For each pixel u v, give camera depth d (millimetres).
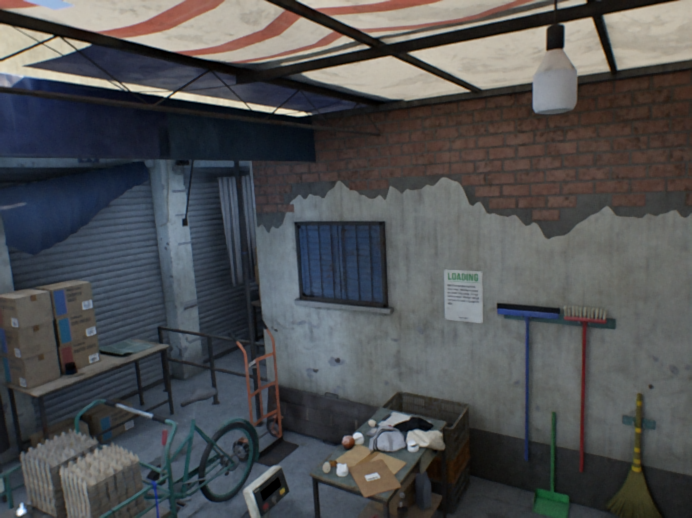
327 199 4215
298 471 4113
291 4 1583
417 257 3862
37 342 4242
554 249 3323
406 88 3123
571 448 3480
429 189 3719
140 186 5826
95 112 2512
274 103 3906
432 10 1561
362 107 3867
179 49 1910
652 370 3133
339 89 3210
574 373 3386
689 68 2767
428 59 2369
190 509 3696
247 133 3475
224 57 2082
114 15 1511
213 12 1549
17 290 4723
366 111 3854
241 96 3541
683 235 2931
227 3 1515
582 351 3282
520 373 3584
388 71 2656
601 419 3343
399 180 3835
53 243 4538
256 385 4879
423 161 3702
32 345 4209
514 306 3470
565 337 3378
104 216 5447
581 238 3225
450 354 3850
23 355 4152
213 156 3208
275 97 3648
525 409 3550
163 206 5894
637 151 2983
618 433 3301
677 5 1765
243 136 3441
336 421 4462
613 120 3022
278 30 1758
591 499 3465
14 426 4434
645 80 2901
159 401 5640
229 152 3330
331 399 4495
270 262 4669
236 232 6768
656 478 3224
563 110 1045
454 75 2968
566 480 3535
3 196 4265
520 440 3666
